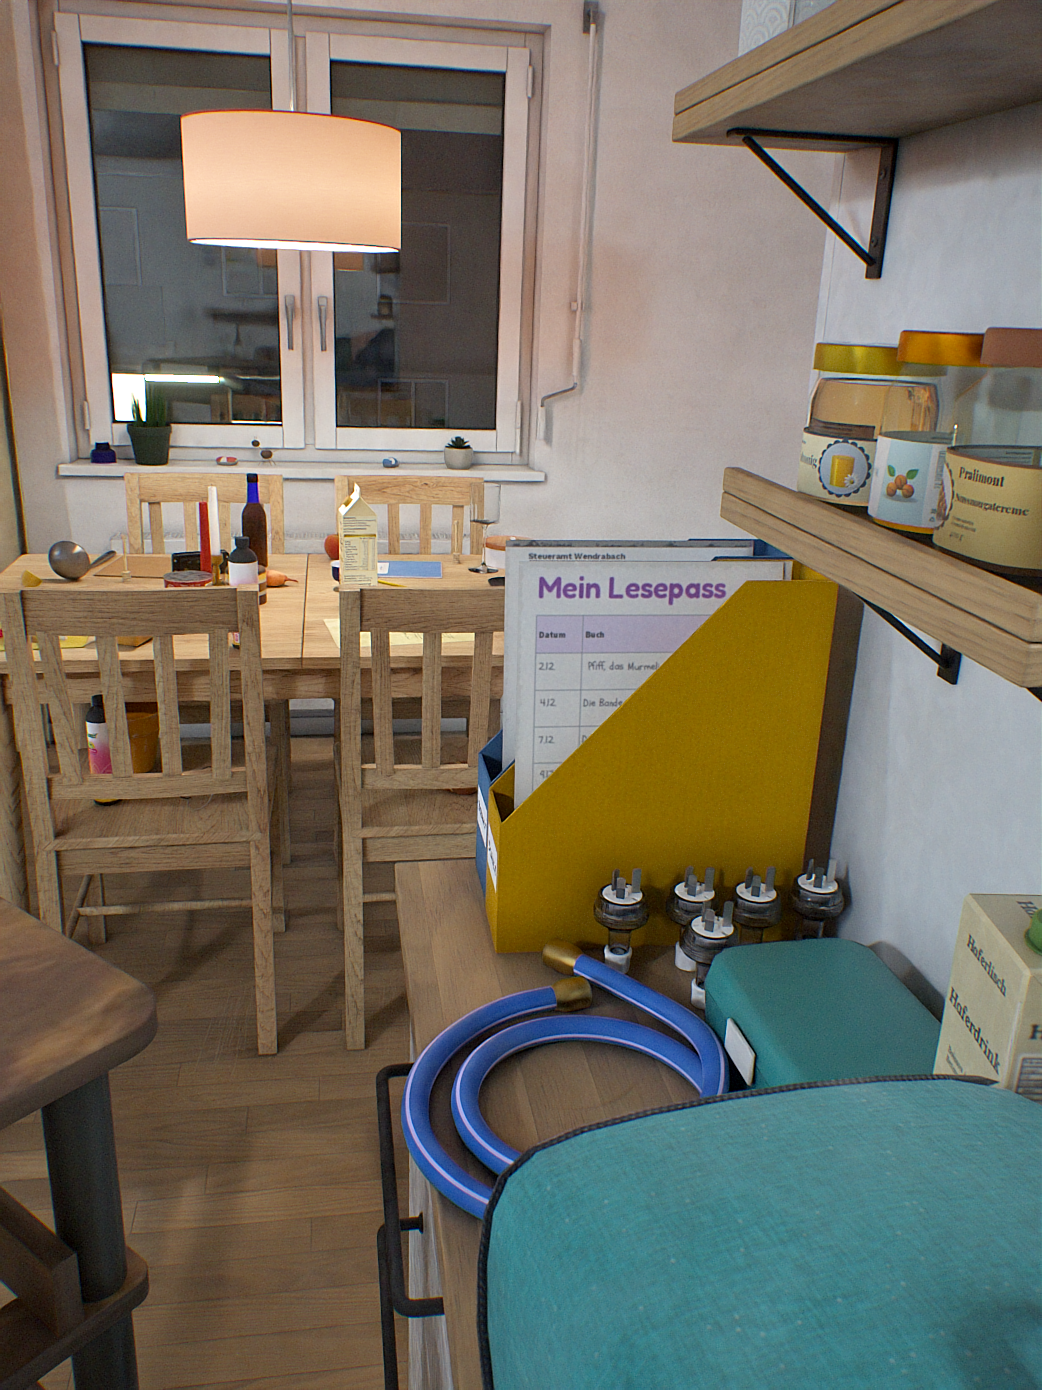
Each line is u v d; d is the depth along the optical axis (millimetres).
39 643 1864
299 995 2386
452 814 2182
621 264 3473
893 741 829
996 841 702
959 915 746
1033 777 664
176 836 2059
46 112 3195
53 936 732
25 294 3236
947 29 491
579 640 888
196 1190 1861
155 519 3059
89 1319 707
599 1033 787
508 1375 347
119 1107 2042
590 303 3496
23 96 3079
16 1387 673
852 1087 401
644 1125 375
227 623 1910
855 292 875
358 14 3197
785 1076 667
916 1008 727
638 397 3614
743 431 3705
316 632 2298
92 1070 626
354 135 2113
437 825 2137
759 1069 696
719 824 891
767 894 872
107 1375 740
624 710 847
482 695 2037
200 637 2236
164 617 1877
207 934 2598
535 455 3621
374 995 2396
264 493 3074
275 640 2235
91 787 1993
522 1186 362
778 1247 316
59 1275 682
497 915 889
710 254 3506
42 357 3296
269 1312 1644
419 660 2180
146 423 3406
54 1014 655
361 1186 1883
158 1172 1896
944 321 750
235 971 2462
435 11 3171
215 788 2038
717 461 3724
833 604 844
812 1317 293
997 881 702
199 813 2145
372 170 2162
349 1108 2062
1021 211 665
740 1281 305
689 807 882
